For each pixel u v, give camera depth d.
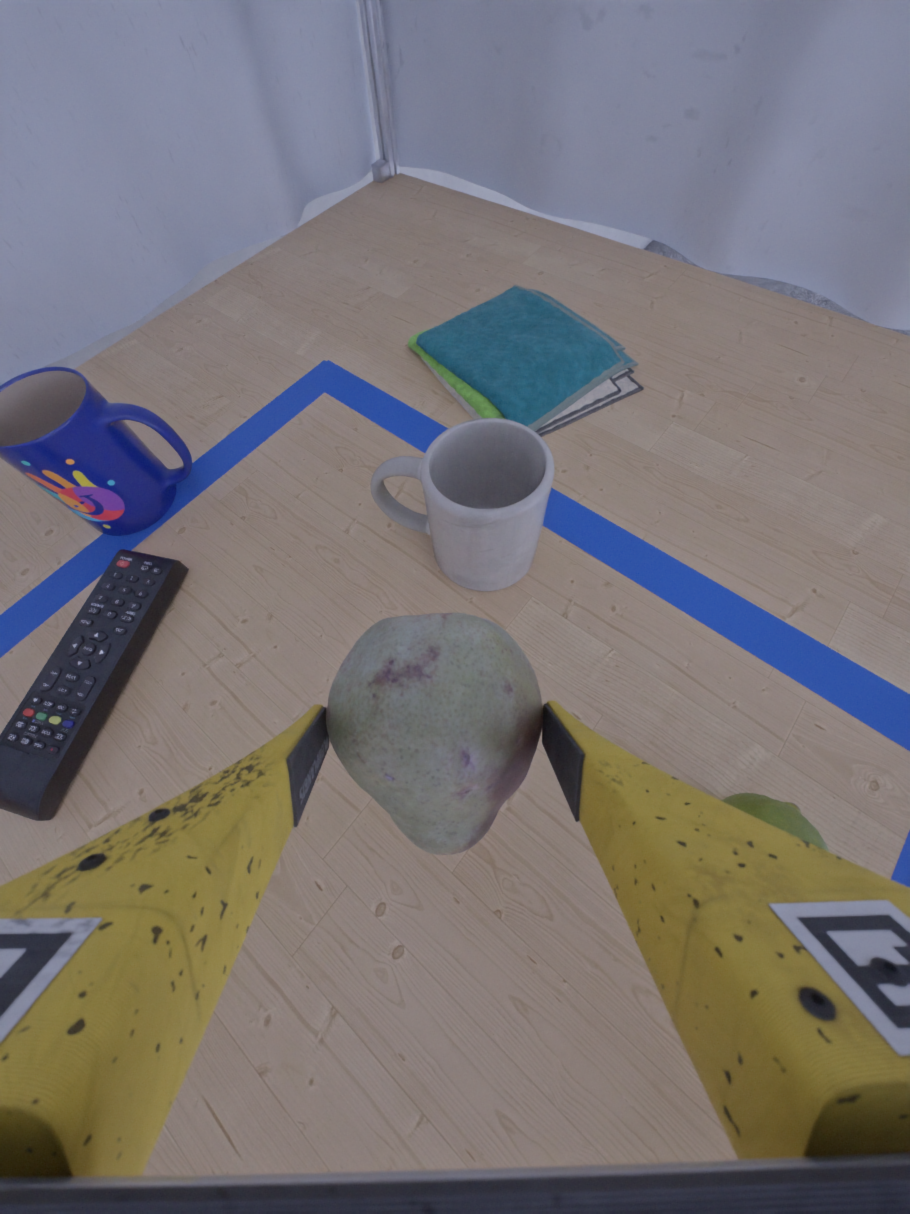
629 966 0.224
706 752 0.264
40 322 0.446
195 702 0.299
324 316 0.477
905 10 0.299
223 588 0.337
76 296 0.452
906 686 0.273
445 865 0.248
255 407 0.422
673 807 0.084
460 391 0.391
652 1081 0.205
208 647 0.316
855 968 0.052
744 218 0.421
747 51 0.358
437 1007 0.222
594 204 0.506
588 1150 0.196
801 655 0.285
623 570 0.320
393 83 0.544
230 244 0.540
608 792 0.095
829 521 0.327
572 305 0.457
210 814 0.084
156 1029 0.057
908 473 0.341
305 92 0.511
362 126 0.573
